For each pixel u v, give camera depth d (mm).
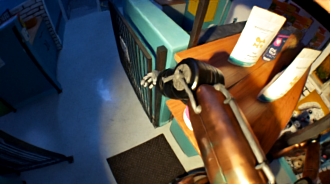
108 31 2650
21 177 681
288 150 461
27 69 1108
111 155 1243
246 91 400
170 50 580
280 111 356
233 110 134
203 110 156
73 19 2947
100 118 1501
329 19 106
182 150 1338
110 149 1284
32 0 1254
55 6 2109
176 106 765
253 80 434
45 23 1665
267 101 372
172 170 1215
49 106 1455
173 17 2146
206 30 738
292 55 598
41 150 691
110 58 2157
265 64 502
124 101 1695
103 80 1864
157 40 699
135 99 1733
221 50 521
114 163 1189
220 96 153
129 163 1216
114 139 1366
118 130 1442
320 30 492
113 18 1304
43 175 856
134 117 1573
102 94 1718
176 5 1987
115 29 1416
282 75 285
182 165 1257
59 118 1387
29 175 765
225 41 568
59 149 1139
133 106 1665
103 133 1389
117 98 1710
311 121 811
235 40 586
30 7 1299
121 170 1152
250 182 81
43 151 711
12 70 952
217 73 206
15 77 1028
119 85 1843
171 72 244
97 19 2960
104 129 1422
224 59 488
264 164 83
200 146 143
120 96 1734
